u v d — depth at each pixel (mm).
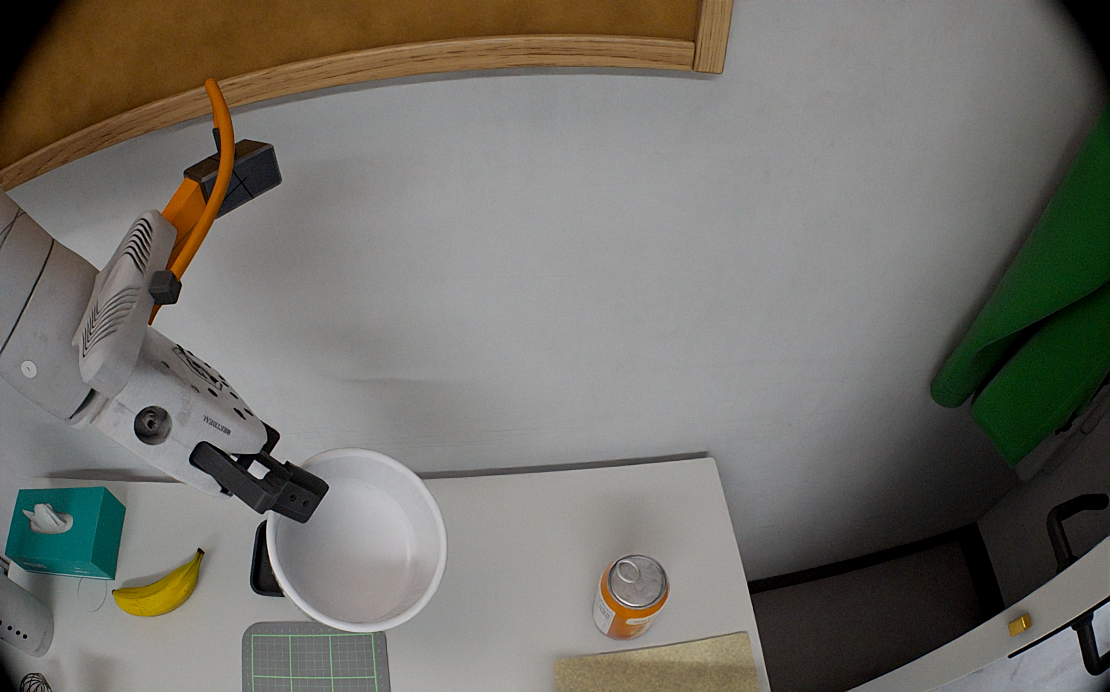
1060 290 384
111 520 567
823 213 455
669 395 636
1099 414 700
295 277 452
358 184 394
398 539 410
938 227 471
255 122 336
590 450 705
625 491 678
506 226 443
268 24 271
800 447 767
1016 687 1038
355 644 539
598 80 353
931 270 517
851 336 589
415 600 343
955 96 354
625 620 487
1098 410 700
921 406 732
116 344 166
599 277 494
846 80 353
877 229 471
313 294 469
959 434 829
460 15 294
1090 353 376
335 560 380
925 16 300
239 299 459
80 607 503
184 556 581
